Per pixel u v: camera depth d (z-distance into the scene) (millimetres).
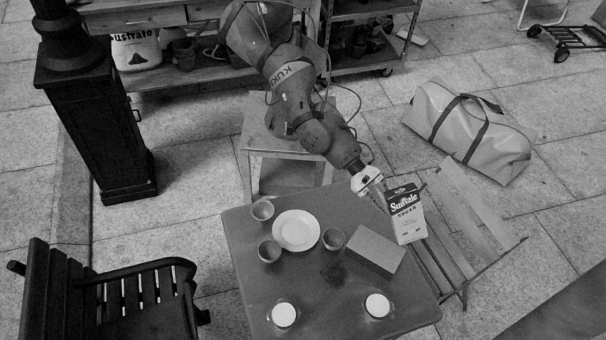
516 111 3004
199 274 2116
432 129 2658
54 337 1225
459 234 2335
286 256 1403
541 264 2240
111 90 1789
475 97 2486
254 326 1253
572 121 2965
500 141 2403
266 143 1807
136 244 2205
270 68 1168
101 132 1949
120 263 2134
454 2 3931
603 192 2571
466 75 3242
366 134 2791
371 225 1494
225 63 2784
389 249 1369
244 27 1164
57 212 2190
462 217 1540
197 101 2918
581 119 2983
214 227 2291
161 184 2457
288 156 1813
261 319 1267
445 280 1674
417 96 2691
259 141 1812
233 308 2015
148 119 2786
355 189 1176
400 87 3114
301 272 1369
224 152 2635
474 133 2480
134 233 2245
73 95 1754
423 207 2439
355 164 1188
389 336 1253
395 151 2706
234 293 2062
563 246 2317
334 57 2970
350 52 3079
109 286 1605
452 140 2566
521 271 2209
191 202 2387
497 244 2306
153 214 2326
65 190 2296
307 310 1291
